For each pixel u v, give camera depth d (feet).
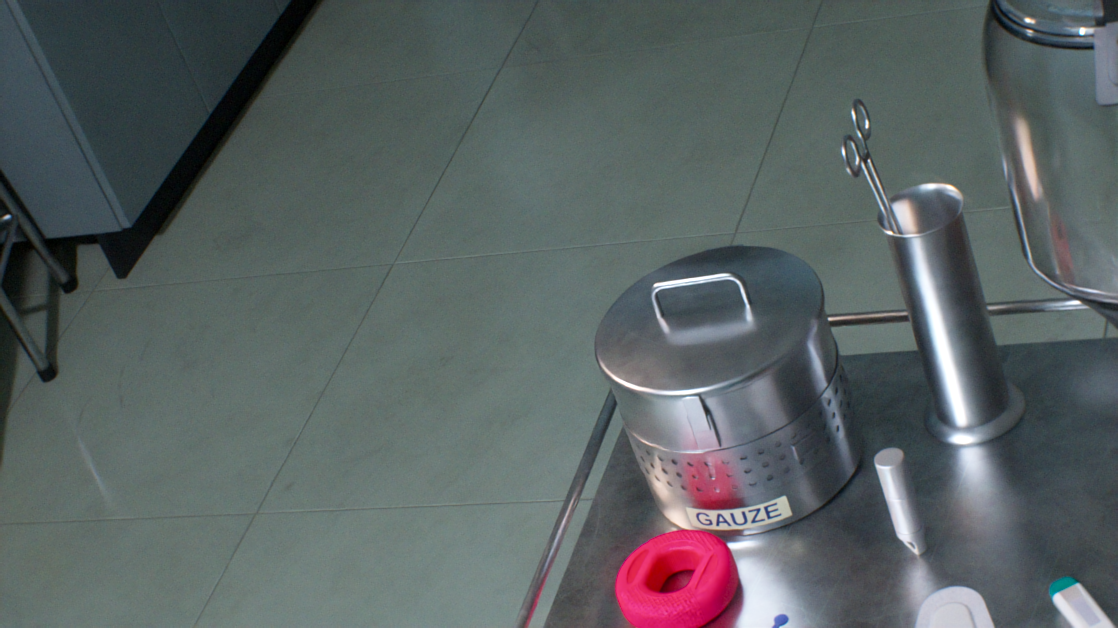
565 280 11.623
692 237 11.579
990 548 4.962
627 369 5.111
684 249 11.513
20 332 12.253
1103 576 4.790
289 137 13.842
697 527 5.274
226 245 13.007
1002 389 5.250
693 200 11.857
